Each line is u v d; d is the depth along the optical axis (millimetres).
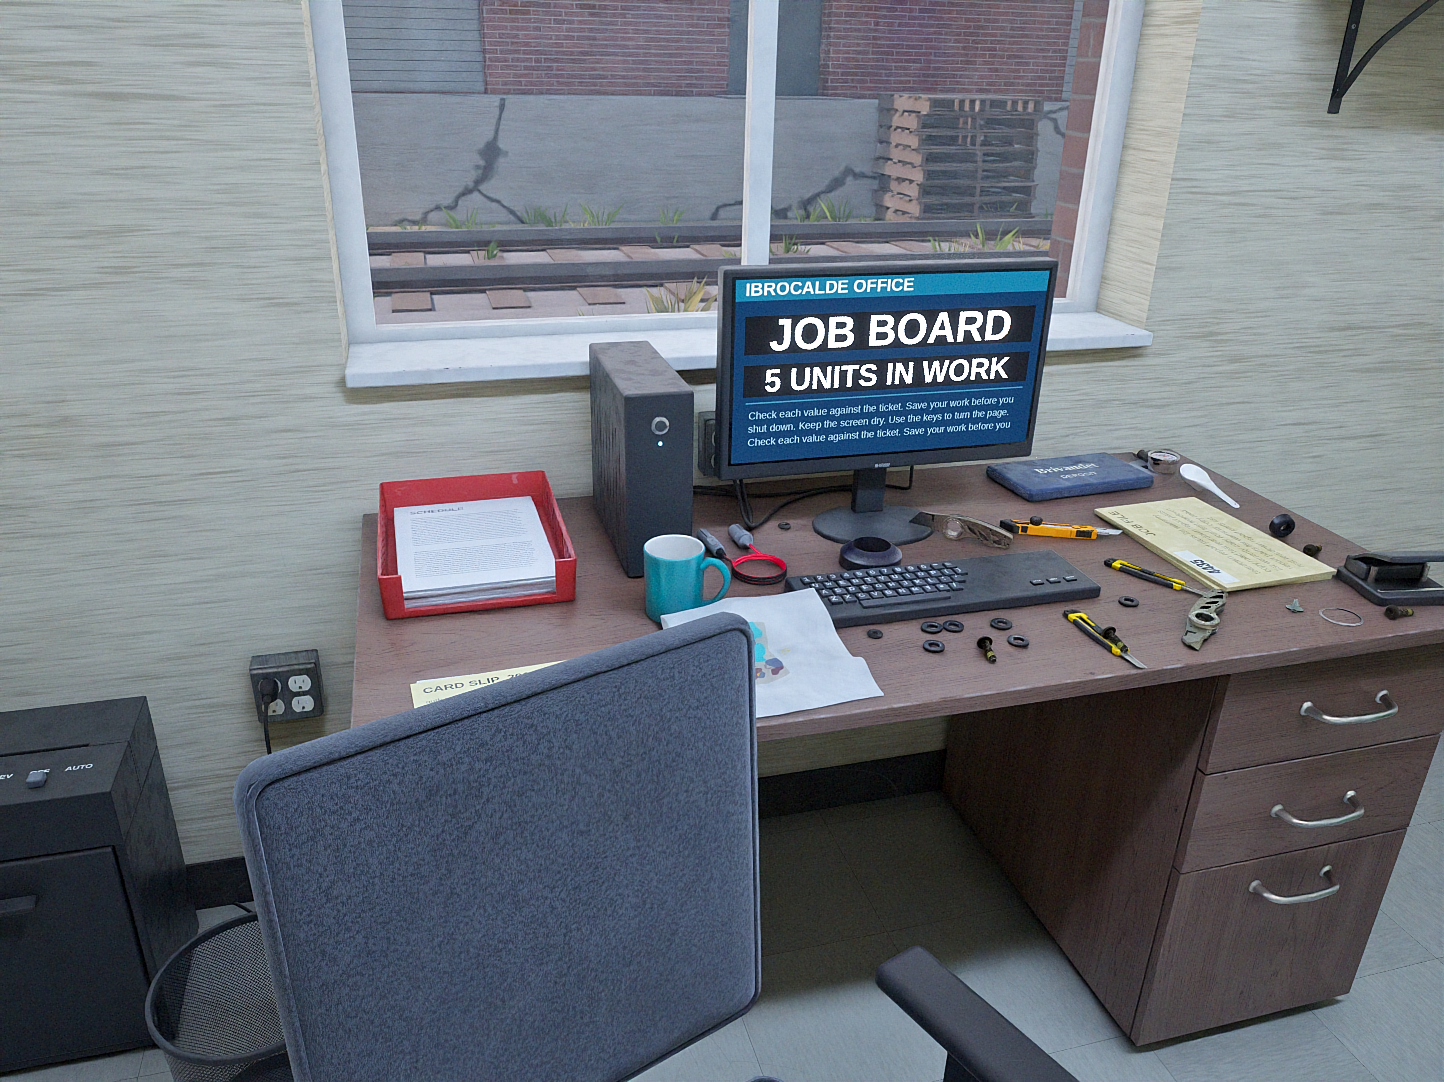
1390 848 1630
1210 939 1599
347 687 1837
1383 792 1570
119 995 1583
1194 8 1775
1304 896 1549
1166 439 2090
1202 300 1985
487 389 1697
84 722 1602
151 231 1483
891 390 1604
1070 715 1753
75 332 1508
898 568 1512
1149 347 1995
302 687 1757
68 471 1579
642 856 916
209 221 1498
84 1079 1602
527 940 869
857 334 1553
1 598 1625
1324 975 1719
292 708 1767
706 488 1813
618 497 1516
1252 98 1849
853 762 2206
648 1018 971
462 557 1505
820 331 1536
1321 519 2285
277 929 742
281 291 1559
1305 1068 1663
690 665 889
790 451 1600
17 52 1362
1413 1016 1758
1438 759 2426
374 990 788
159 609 1697
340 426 1659
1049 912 1872
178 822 1854
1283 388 2117
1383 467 2273
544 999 893
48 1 1349
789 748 2146
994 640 1375
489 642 1345
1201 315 1998
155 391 1567
